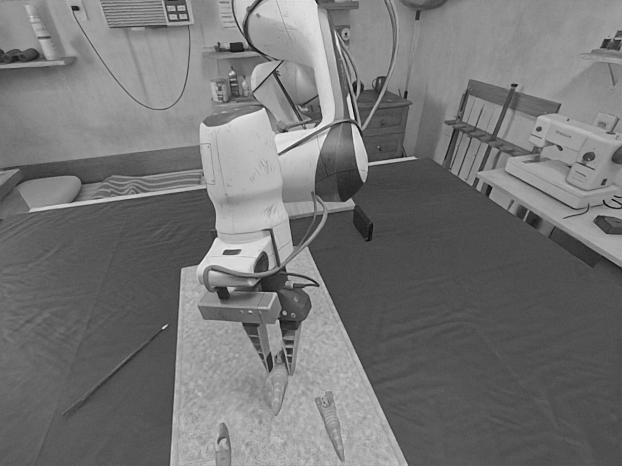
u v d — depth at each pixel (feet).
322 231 2.933
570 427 1.554
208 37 6.561
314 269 2.501
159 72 6.692
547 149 5.523
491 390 1.710
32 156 6.981
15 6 5.578
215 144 1.049
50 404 1.712
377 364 1.849
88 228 3.077
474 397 1.682
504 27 5.913
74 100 6.590
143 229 3.038
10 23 5.685
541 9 5.210
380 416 1.606
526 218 5.934
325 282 2.400
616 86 4.411
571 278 2.365
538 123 4.456
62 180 6.667
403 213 3.143
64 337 2.060
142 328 2.101
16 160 6.946
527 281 2.353
